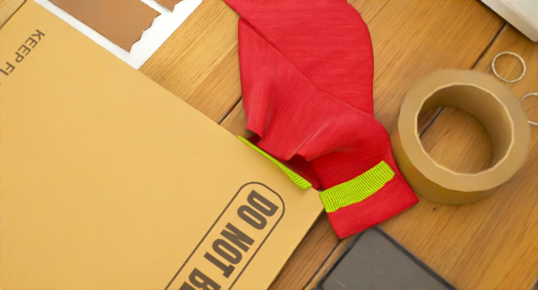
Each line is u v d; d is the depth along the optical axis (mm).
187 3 605
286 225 518
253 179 530
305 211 522
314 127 549
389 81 582
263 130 533
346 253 531
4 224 518
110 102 550
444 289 523
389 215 528
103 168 533
